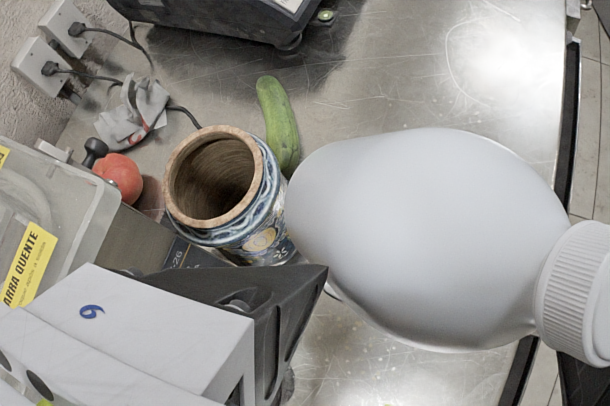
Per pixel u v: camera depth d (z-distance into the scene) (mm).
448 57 570
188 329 68
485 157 99
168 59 699
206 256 347
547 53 535
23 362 52
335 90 591
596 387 73
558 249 68
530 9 571
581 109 1189
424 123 539
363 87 582
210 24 620
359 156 135
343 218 121
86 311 68
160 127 642
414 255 95
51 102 761
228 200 534
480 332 89
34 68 654
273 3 528
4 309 77
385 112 559
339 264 123
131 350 61
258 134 592
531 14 567
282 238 443
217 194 499
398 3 629
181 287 86
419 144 114
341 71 601
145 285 78
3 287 192
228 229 365
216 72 658
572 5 621
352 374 445
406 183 104
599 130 1148
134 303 72
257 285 99
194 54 687
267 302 87
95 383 52
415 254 95
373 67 591
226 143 429
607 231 62
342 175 136
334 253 126
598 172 1102
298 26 546
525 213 84
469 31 579
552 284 66
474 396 402
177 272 96
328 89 594
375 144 134
